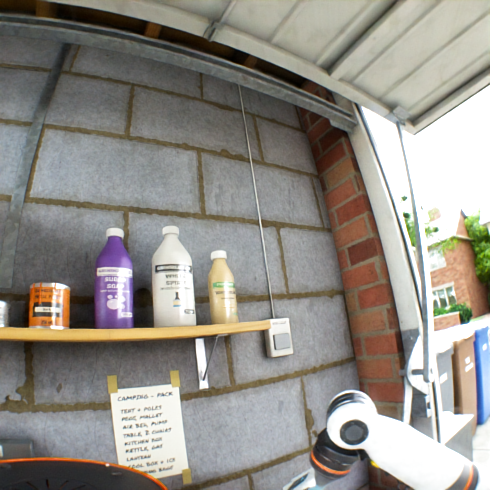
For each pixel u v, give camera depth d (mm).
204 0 605
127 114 772
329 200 1035
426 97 979
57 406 461
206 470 546
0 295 476
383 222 857
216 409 614
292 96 814
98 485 278
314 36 739
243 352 699
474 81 849
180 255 582
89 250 604
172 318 530
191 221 757
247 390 667
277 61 785
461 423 856
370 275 856
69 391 484
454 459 268
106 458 465
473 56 758
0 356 438
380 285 820
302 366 765
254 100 1074
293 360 759
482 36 668
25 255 528
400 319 775
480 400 2023
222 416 614
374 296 835
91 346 539
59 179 618
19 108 611
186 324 539
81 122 692
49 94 665
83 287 572
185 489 508
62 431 446
